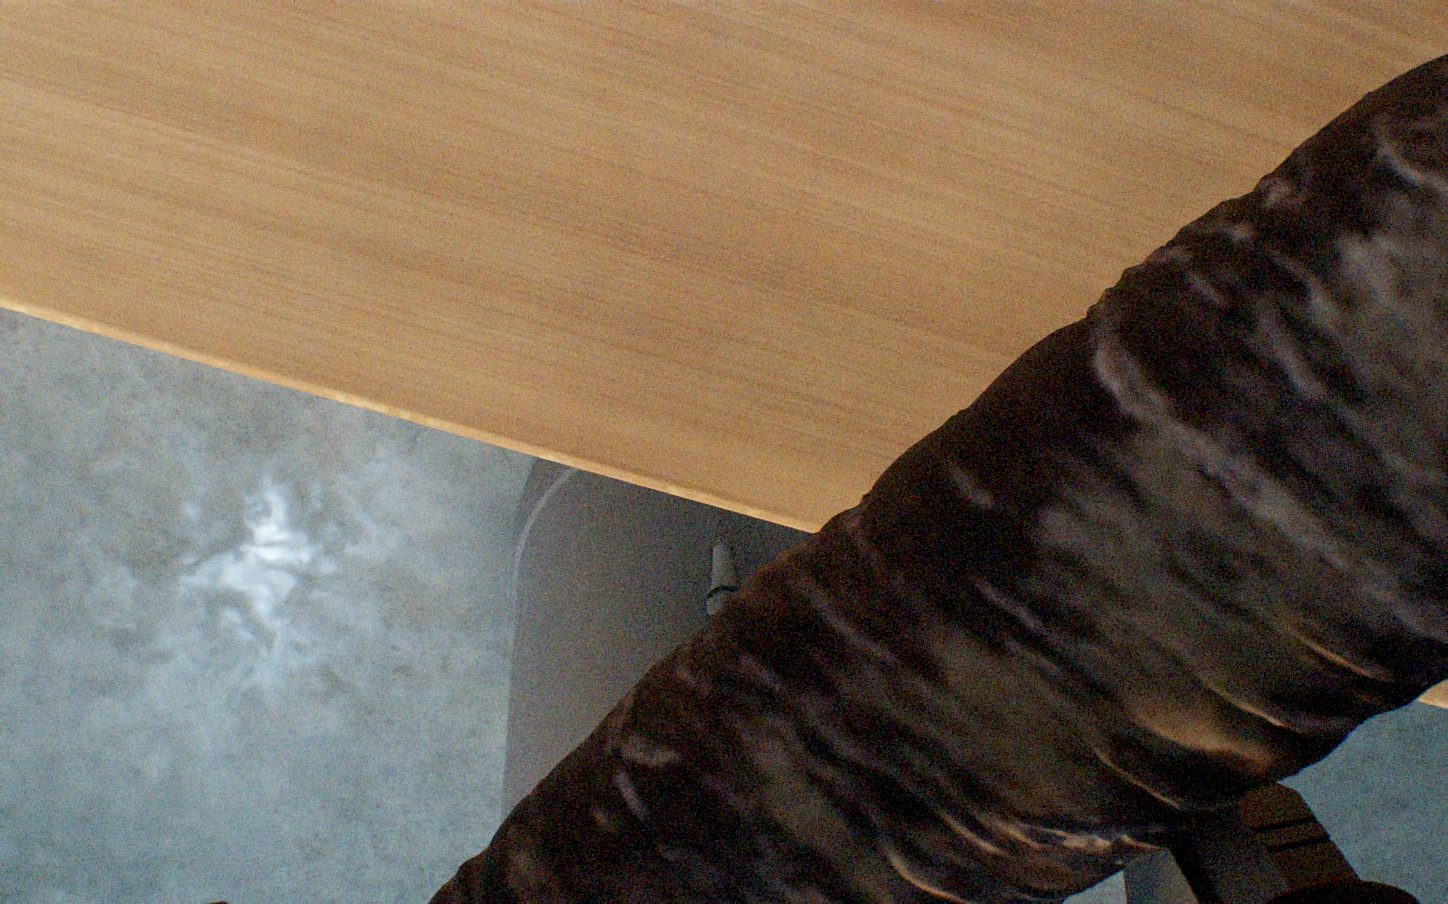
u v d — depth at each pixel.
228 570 1.335
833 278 0.297
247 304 0.297
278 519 1.318
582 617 1.120
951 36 0.281
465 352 0.301
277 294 0.296
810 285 0.298
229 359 0.301
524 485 1.312
